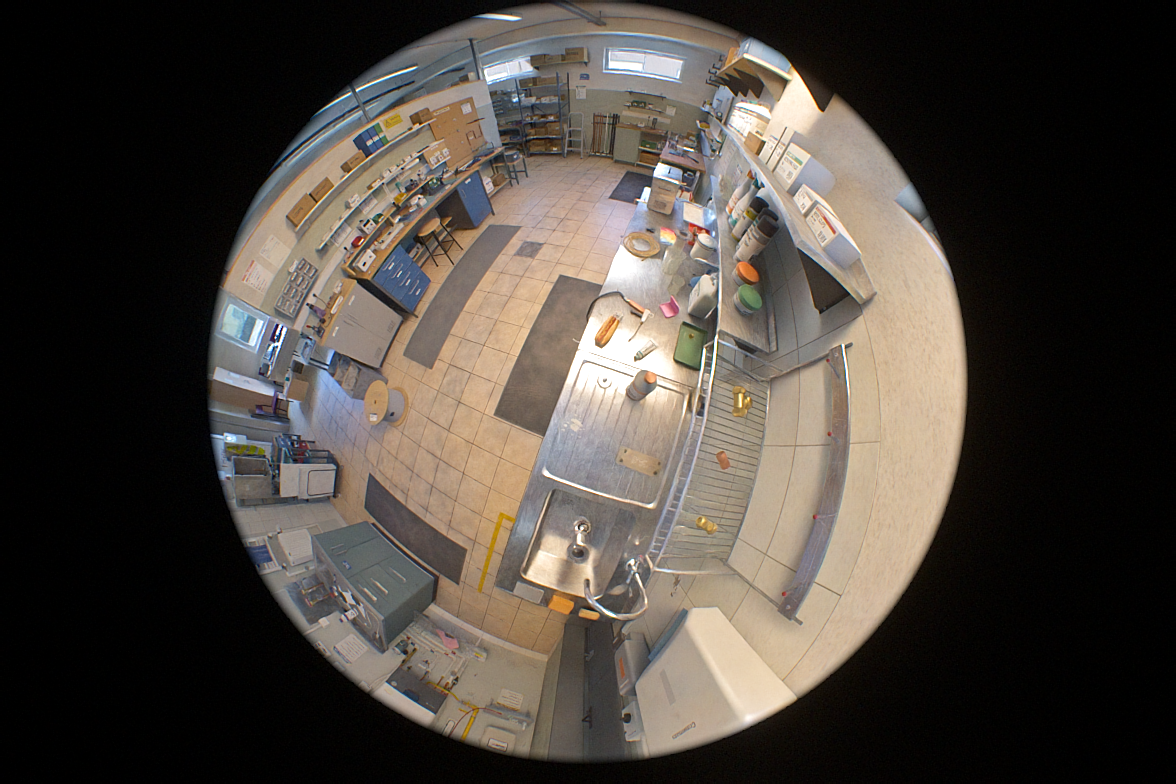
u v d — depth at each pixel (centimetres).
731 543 36.3
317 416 163.6
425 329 193.5
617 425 84.3
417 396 174.7
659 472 75.5
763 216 37.1
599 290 202.1
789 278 41.1
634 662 26.6
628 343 92.5
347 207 80.4
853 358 19.8
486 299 201.4
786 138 16.5
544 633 114.3
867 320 16.5
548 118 217.1
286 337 130.2
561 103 199.6
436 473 156.5
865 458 13.5
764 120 24.7
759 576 23.0
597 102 190.5
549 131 247.8
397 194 122.1
